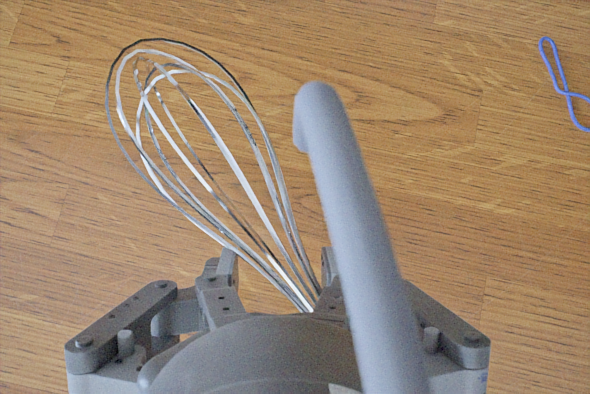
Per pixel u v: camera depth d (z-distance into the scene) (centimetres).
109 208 35.7
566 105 38.1
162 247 35.3
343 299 20.3
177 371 13.6
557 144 37.5
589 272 35.7
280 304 34.7
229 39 38.5
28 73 37.5
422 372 5.9
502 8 39.5
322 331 14.1
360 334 6.3
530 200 36.6
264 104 37.5
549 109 38.0
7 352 33.7
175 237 35.4
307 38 38.6
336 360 12.9
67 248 35.1
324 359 12.8
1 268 34.7
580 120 37.9
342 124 7.9
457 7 39.4
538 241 36.0
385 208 36.2
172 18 38.7
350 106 37.6
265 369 12.1
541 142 37.5
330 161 7.5
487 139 37.4
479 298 35.1
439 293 35.1
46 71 37.6
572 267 35.7
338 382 12.0
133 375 17.9
